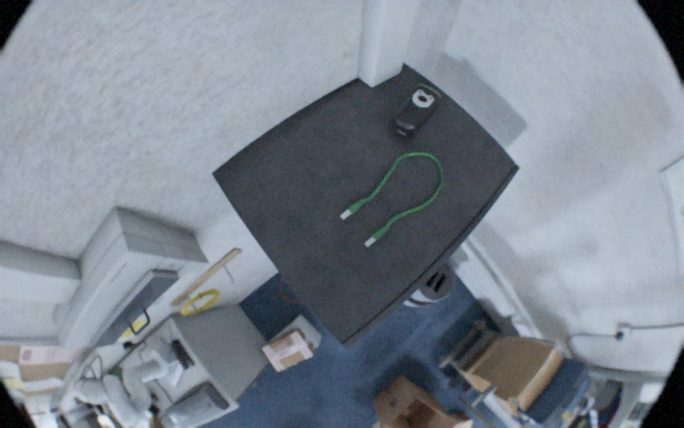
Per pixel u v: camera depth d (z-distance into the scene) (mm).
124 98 172
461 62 563
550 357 616
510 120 561
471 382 1187
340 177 404
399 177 403
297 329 1302
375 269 362
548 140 471
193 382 712
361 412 1368
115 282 261
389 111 443
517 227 820
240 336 1238
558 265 669
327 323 341
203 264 479
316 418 1355
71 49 65
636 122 146
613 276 374
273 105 387
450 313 1571
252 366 1076
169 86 212
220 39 209
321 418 1355
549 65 316
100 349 488
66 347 193
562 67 284
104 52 106
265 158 417
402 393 1201
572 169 436
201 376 723
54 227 167
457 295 1606
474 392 1354
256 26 225
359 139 424
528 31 296
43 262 148
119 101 168
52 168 127
